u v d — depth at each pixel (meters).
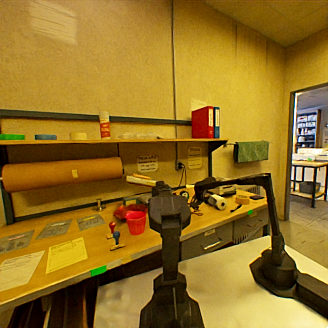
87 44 1.184
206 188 0.876
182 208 0.370
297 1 1.699
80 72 1.176
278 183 2.769
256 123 2.310
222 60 1.876
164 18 1.471
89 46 1.191
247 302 0.578
